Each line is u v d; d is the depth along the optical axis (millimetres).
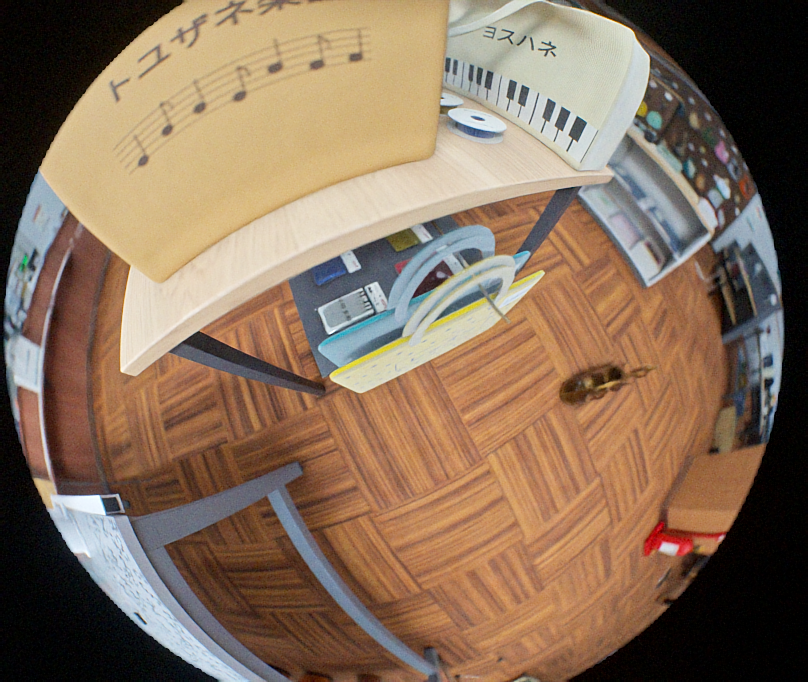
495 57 175
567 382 801
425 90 128
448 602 523
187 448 735
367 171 194
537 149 232
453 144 221
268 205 175
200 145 93
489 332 901
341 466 748
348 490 719
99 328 943
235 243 176
